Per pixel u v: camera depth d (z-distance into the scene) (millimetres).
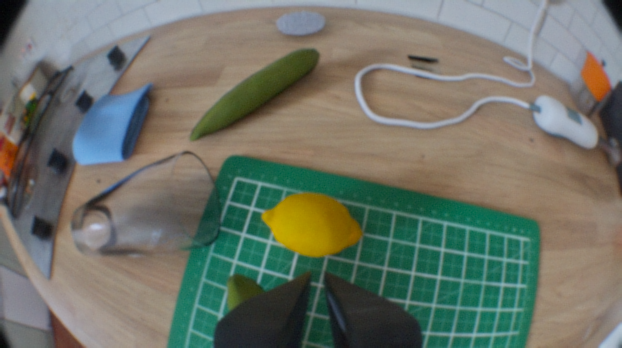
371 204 228
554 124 225
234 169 247
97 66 372
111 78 336
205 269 210
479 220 215
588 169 231
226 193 238
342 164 247
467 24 336
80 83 355
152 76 325
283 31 321
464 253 205
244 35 343
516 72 306
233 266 211
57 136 301
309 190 235
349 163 247
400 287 198
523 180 231
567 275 179
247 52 324
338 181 237
